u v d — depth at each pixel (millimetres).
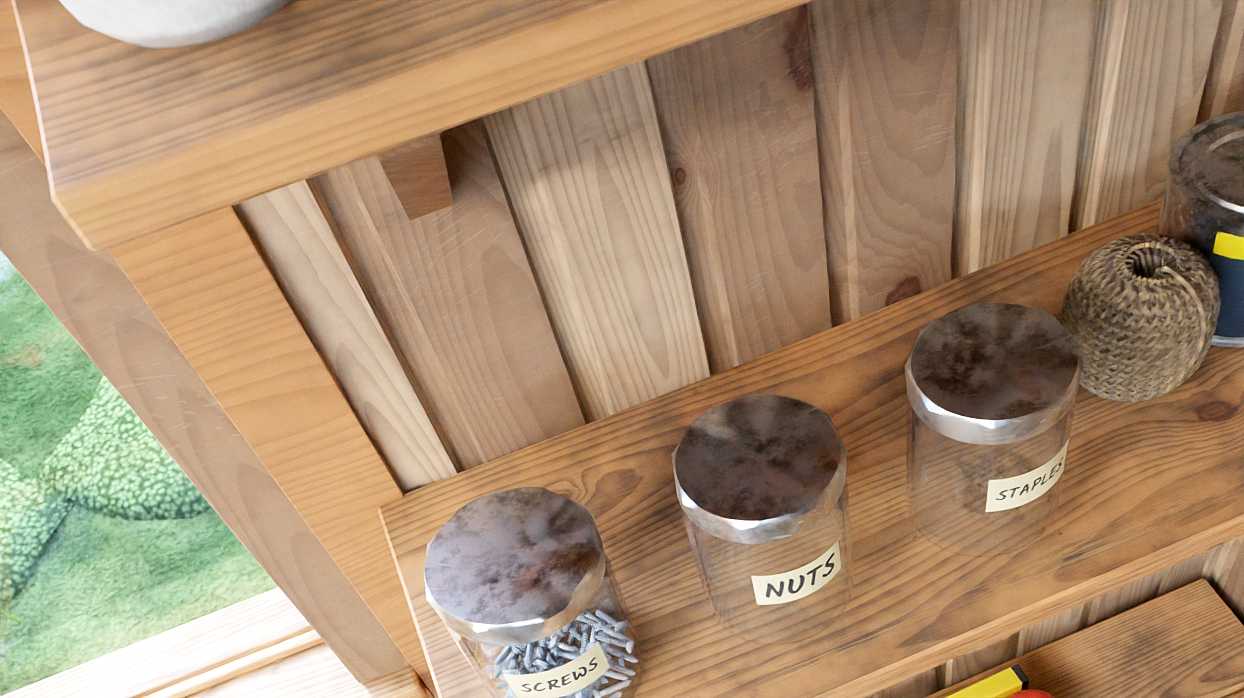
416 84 337
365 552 709
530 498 535
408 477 686
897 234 689
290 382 596
